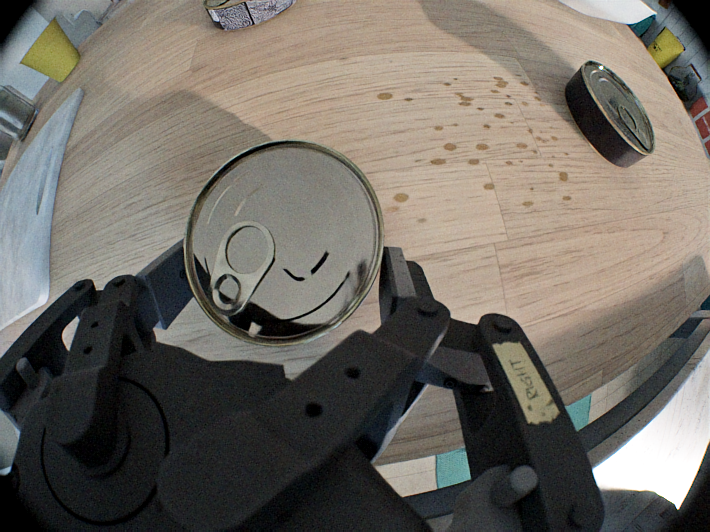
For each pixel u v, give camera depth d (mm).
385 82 131
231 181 99
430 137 125
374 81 132
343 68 134
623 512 58
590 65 100
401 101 129
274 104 133
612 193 116
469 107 127
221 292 93
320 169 97
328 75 134
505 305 114
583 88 100
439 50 133
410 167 124
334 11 143
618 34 138
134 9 190
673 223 109
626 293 108
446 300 116
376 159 125
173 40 155
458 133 125
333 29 140
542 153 122
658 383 94
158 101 143
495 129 124
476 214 120
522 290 114
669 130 118
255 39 143
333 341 117
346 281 91
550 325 111
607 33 137
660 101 122
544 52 131
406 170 124
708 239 101
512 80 128
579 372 106
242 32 146
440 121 126
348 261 92
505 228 118
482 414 57
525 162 121
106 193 136
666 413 68
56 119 151
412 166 124
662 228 110
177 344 120
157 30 163
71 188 142
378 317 117
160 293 80
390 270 85
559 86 127
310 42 139
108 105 151
